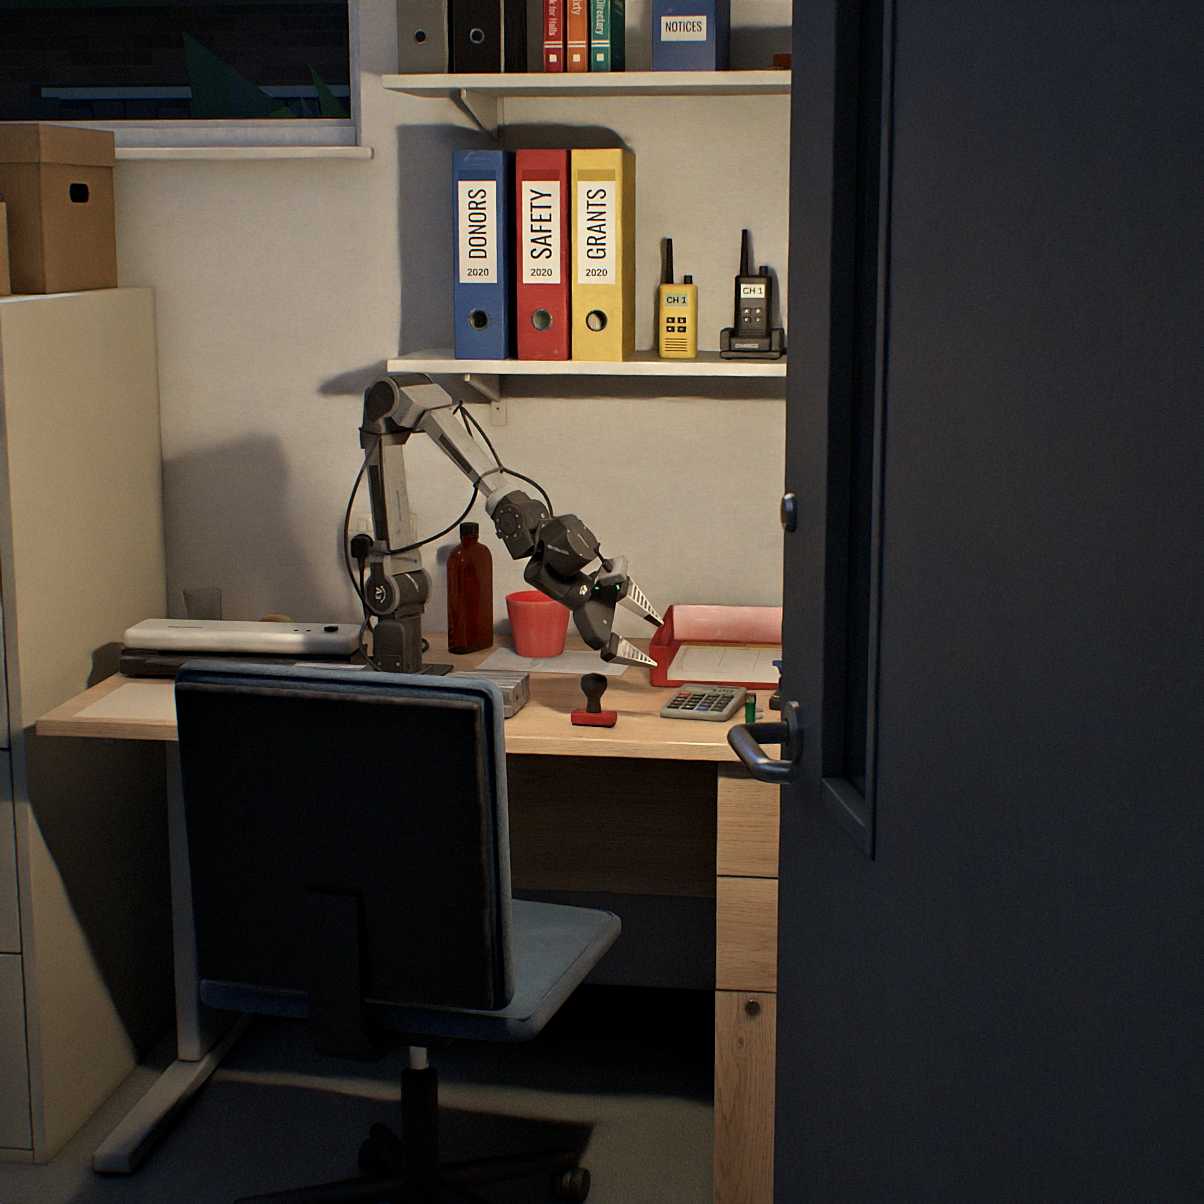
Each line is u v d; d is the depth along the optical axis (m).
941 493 1.296
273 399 3.557
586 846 3.455
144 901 3.576
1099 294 1.024
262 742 2.528
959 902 1.280
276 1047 3.642
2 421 2.979
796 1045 1.750
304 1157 3.218
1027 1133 1.164
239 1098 3.433
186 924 3.434
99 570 3.336
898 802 1.413
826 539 1.592
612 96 3.360
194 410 3.582
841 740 1.623
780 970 1.806
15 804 3.088
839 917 1.588
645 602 2.952
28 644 3.072
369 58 3.425
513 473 2.889
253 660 3.190
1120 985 1.020
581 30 3.106
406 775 2.484
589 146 3.400
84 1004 3.322
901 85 1.361
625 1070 3.544
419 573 3.025
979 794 1.235
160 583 3.612
